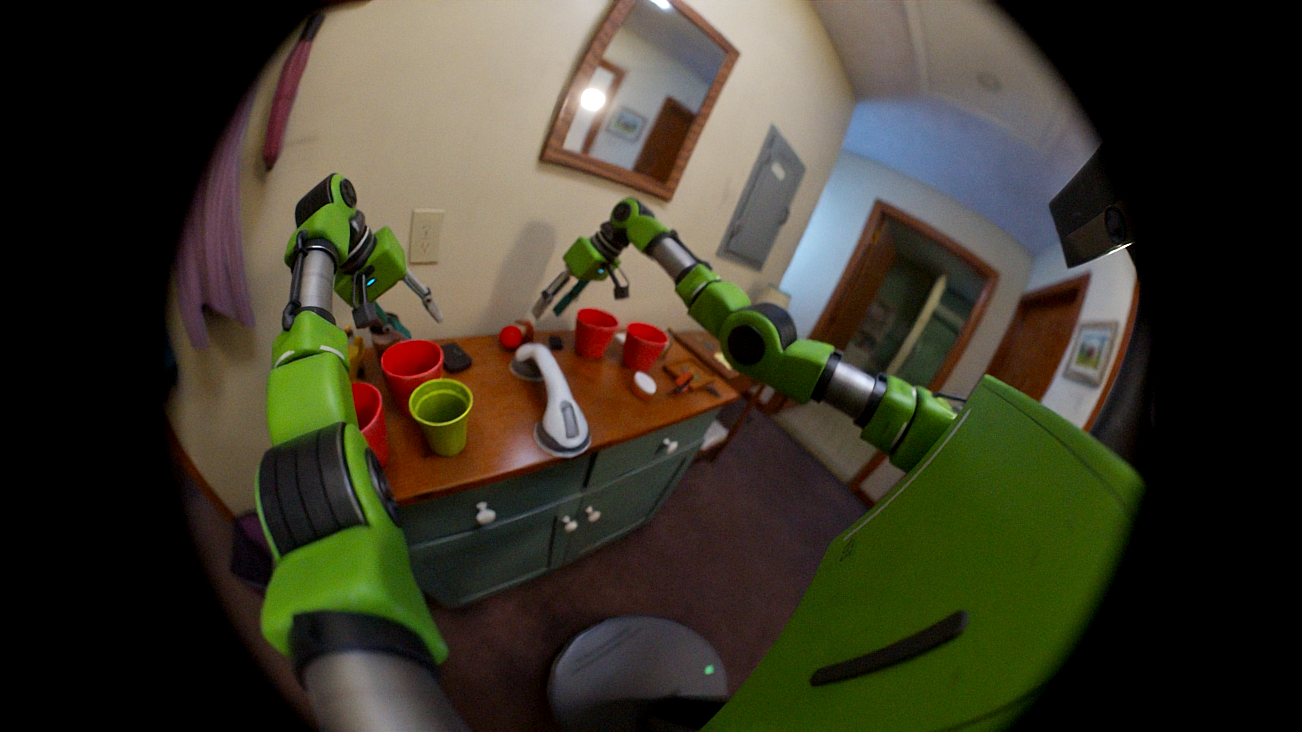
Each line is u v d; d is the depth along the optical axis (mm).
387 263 226
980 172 600
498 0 139
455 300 535
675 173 673
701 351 1038
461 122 308
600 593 877
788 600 1029
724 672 537
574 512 618
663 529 1230
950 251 1194
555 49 295
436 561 390
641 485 810
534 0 175
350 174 213
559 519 592
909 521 144
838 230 1782
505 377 523
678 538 1211
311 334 93
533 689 470
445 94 245
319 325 102
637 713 384
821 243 1907
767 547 1294
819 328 2037
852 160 1525
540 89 351
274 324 200
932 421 213
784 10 360
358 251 182
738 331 357
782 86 630
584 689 415
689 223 847
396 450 293
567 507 579
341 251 138
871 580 130
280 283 186
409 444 313
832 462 2206
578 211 606
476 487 337
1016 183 396
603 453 545
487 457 366
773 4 334
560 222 596
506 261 569
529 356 522
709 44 403
